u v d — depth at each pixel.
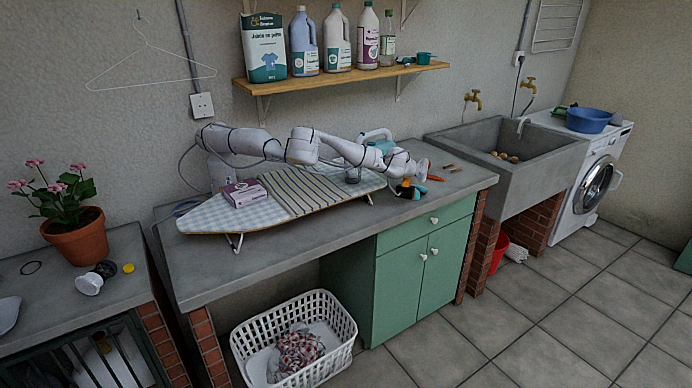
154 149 1.265
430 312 1.868
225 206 1.143
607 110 2.524
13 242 1.143
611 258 2.345
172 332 1.239
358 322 1.729
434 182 1.496
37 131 1.056
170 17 1.119
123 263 1.110
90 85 1.080
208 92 1.258
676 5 2.054
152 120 1.220
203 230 1.034
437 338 1.809
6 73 0.963
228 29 1.229
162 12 1.102
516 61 2.183
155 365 1.154
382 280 1.477
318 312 1.848
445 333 1.836
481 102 2.035
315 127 1.606
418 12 1.647
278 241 1.142
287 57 1.392
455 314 1.946
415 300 1.716
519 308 1.977
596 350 1.733
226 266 1.037
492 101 2.272
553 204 2.134
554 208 2.140
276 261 1.055
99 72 1.079
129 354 1.232
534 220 2.277
